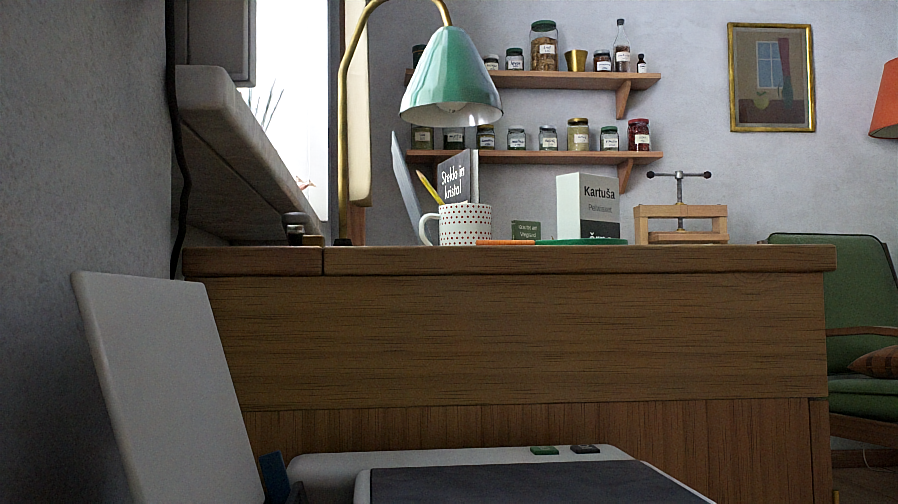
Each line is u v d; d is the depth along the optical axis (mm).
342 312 600
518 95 3045
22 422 330
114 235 448
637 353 623
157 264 537
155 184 534
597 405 617
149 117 521
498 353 611
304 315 597
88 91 409
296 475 492
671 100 3110
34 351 342
